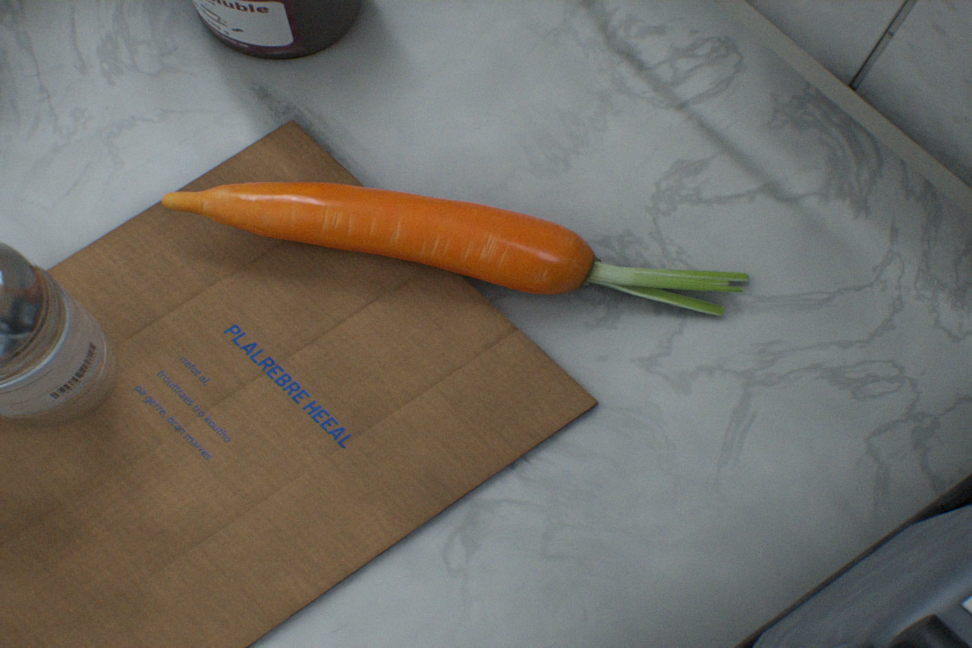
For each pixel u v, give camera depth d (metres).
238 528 0.736
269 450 0.746
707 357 0.766
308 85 0.804
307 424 0.750
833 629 0.546
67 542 0.733
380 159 0.794
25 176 0.789
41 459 0.744
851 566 0.709
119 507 0.738
